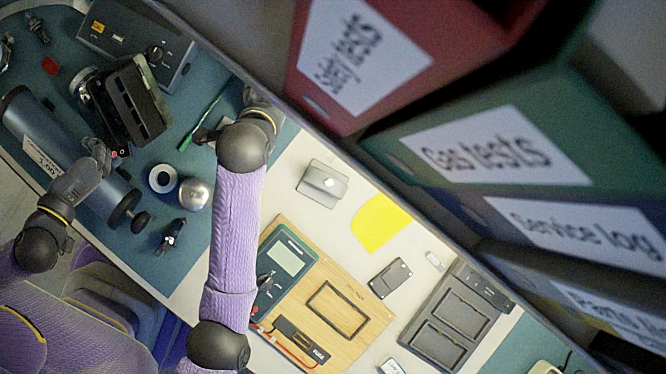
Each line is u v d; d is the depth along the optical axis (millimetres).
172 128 994
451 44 139
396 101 223
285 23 426
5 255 704
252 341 1014
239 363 717
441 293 1030
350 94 268
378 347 1045
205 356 701
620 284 242
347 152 432
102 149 799
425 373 1057
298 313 1008
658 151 148
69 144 887
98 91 882
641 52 134
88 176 766
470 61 140
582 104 127
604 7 132
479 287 1006
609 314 275
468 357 1038
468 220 416
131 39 920
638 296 223
